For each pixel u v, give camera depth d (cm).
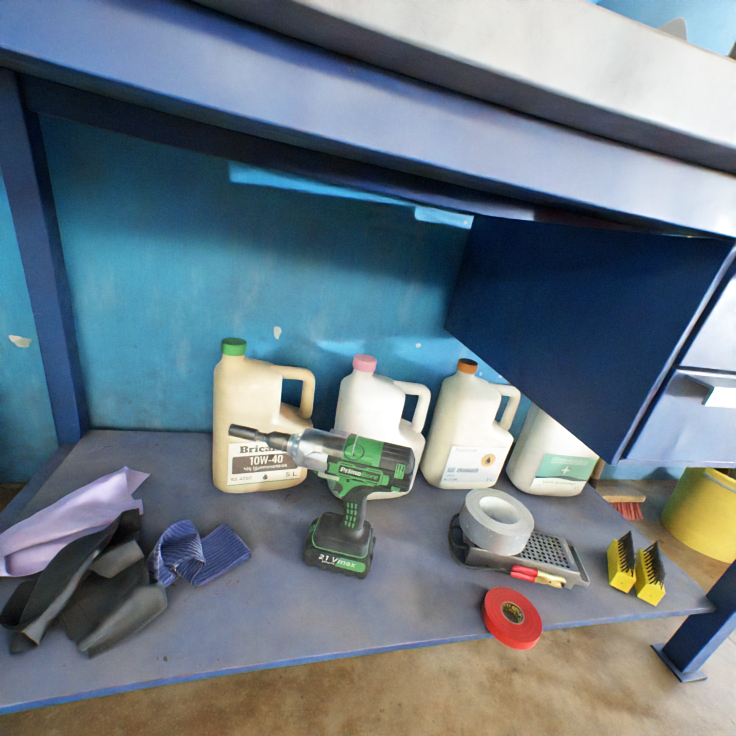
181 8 20.9
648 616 70.3
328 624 57.1
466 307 82.6
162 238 77.3
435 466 89.2
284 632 54.9
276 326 90.6
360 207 83.0
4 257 73.3
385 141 25.6
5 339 79.4
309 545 64.1
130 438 87.2
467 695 69.0
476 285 79.2
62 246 74.4
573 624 65.6
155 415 93.7
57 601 50.4
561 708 70.2
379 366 101.5
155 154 71.2
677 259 40.5
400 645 56.5
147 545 63.5
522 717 67.7
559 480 94.3
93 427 91.6
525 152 27.9
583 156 29.0
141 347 85.8
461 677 71.5
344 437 59.2
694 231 35.9
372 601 61.8
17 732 55.3
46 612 49.2
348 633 56.5
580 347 51.9
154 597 52.6
